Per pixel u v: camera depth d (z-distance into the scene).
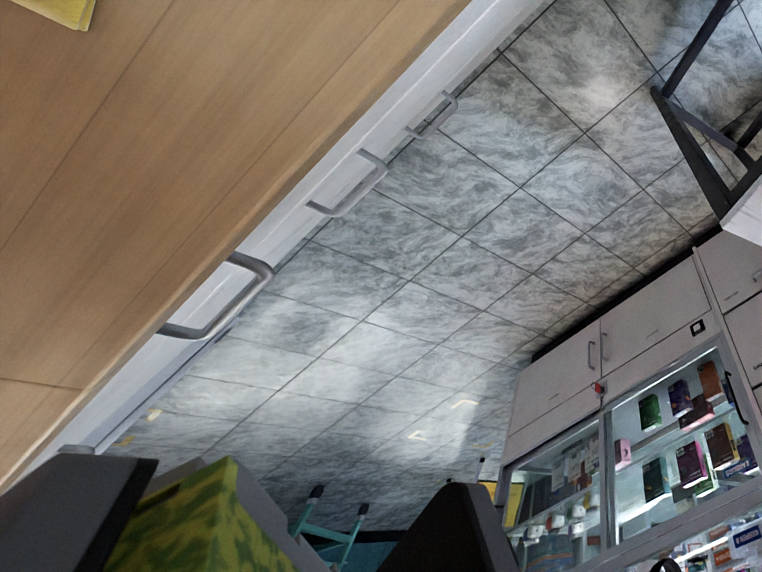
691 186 1.336
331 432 1.744
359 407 1.675
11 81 0.120
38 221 0.147
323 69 0.139
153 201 0.153
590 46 0.949
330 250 1.132
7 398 0.196
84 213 0.150
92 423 0.578
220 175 0.154
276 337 1.296
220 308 0.715
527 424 1.394
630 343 1.329
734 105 1.167
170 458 1.568
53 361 0.189
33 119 0.127
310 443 1.758
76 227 0.152
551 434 1.280
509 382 1.858
